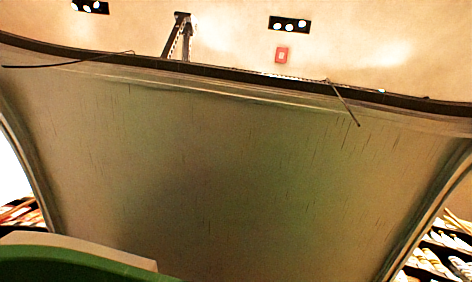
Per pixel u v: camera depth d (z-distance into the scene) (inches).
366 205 33.11
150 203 40.40
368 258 37.48
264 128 30.71
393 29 86.63
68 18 106.73
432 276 73.60
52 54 30.74
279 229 37.85
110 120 34.40
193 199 38.26
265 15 92.71
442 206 29.43
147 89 31.20
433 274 73.19
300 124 29.64
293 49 96.41
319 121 29.05
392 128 27.81
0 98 35.35
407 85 94.19
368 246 36.36
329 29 90.84
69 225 48.00
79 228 47.82
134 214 42.41
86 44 110.65
